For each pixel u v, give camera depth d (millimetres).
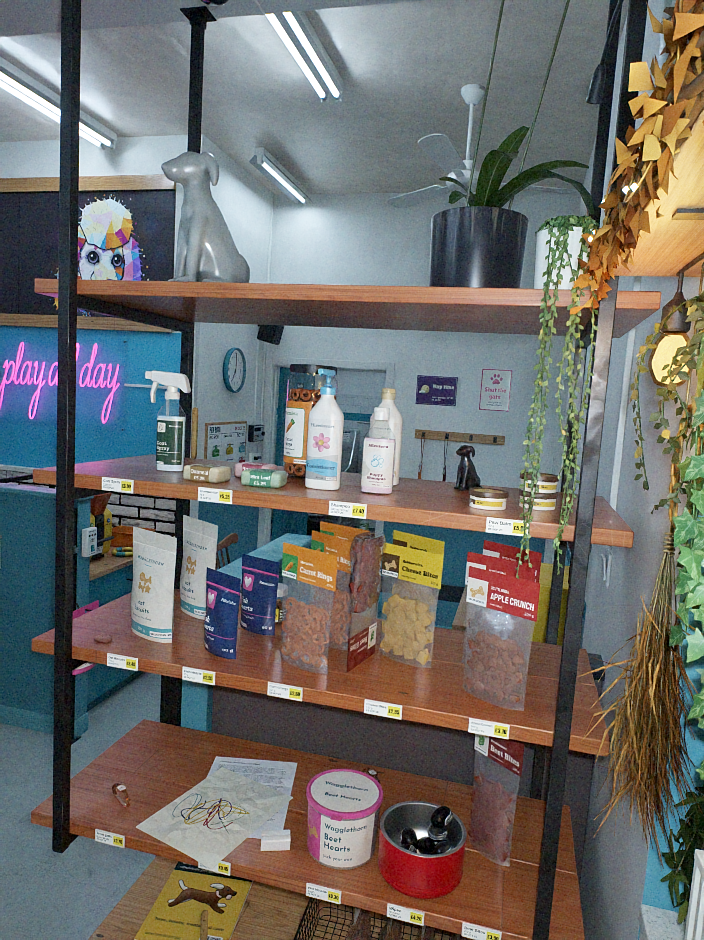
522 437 4911
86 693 3450
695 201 604
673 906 1009
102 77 3384
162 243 4188
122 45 3049
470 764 1712
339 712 1791
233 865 1315
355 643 1335
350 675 1305
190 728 1914
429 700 1218
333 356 5218
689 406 877
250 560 1516
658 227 695
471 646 1257
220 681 1283
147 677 4153
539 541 4952
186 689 1905
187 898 1619
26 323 4475
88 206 4295
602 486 1976
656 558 1145
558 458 4781
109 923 1542
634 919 1061
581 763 1639
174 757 1674
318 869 1312
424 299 1114
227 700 1875
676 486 792
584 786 1643
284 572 1364
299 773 1639
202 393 4354
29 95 3443
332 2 1553
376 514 1171
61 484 1301
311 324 1574
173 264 4190
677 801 993
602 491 1965
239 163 4544
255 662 1338
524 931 1190
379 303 1152
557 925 1208
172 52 3084
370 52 2972
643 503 1309
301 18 2660
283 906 1625
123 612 1580
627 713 917
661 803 916
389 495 1292
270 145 4175
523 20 2652
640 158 509
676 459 784
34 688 3426
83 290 1276
